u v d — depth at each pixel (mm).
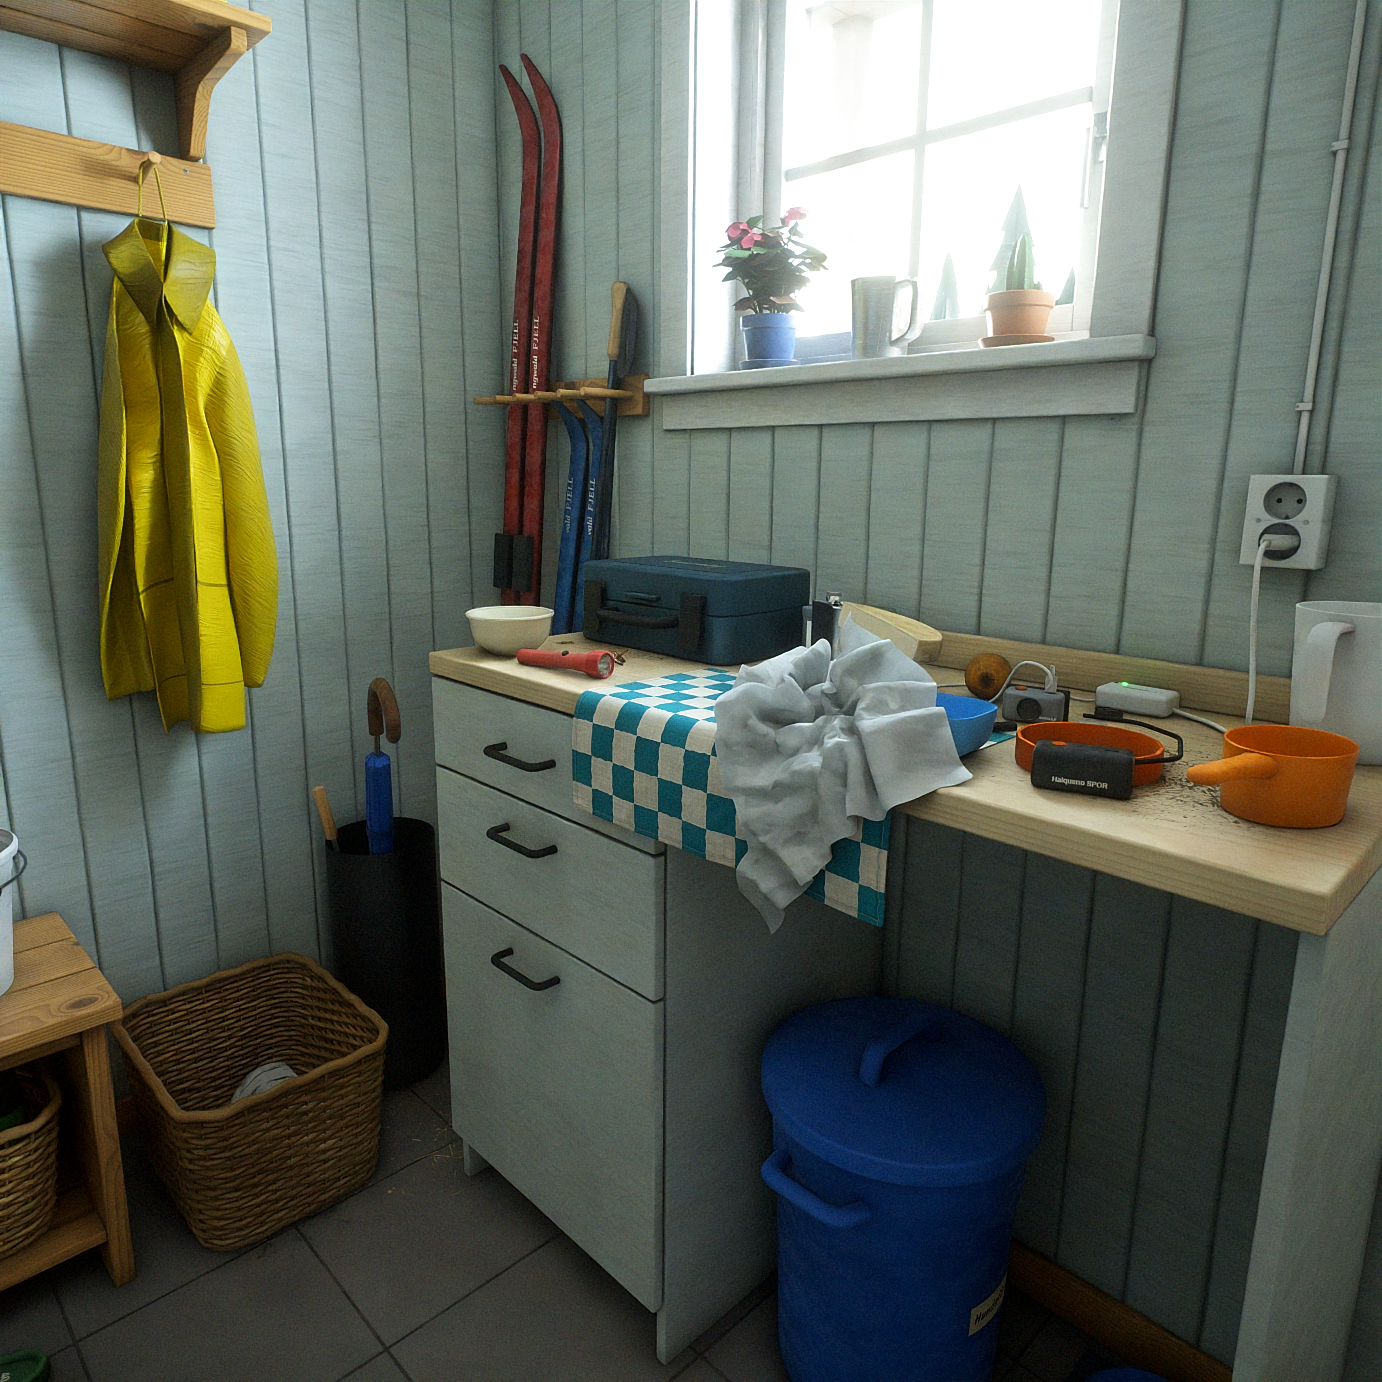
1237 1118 1157
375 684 1547
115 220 1491
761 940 1281
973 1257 1116
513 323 1899
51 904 1574
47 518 1489
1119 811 773
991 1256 1135
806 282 1490
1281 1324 749
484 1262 1441
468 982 1480
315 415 1752
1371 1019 835
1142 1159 1252
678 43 1541
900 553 1388
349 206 1737
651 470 1742
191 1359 1279
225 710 1591
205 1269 1423
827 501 1468
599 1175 1290
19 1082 1489
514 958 1372
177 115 1522
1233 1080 1158
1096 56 1222
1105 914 1241
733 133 1609
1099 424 1162
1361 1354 1095
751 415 1537
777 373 1447
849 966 1444
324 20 1659
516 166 1898
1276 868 663
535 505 1878
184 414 1465
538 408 1851
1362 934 734
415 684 1979
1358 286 963
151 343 1472
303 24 1637
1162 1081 1217
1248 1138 1152
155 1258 1442
